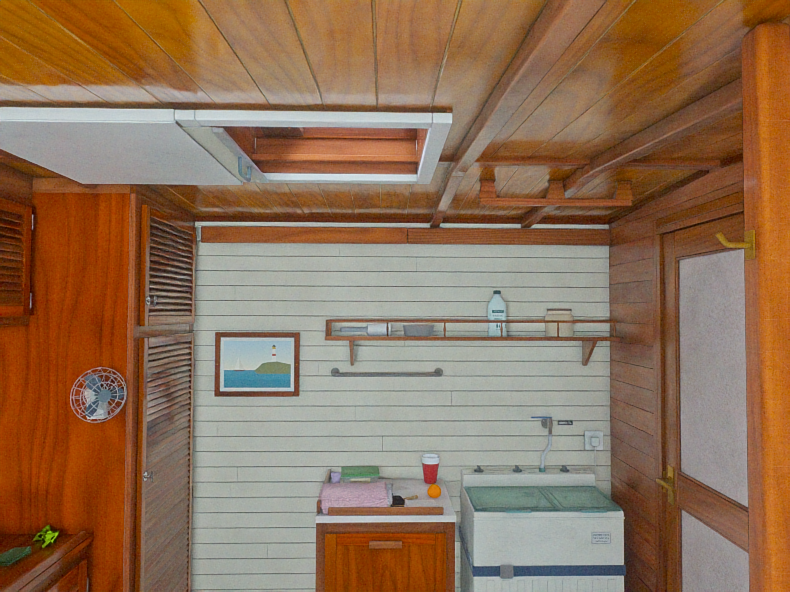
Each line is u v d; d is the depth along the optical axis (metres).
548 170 1.920
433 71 1.013
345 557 2.152
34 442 1.979
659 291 2.180
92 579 1.970
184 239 2.472
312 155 1.762
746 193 0.820
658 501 2.182
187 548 2.510
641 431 2.349
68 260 2.000
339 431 2.638
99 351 1.994
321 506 2.181
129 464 1.986
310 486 2.627
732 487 1.755
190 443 2.538
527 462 2.657
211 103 1.214
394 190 2.183
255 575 2.609
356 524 2.172
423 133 1.488
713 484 1.856
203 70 1.014
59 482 1.977
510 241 2.661
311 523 2.622
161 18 0.805
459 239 2.655
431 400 2.654
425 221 2.670
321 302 2.654
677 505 2.065
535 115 1.294
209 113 1.233
